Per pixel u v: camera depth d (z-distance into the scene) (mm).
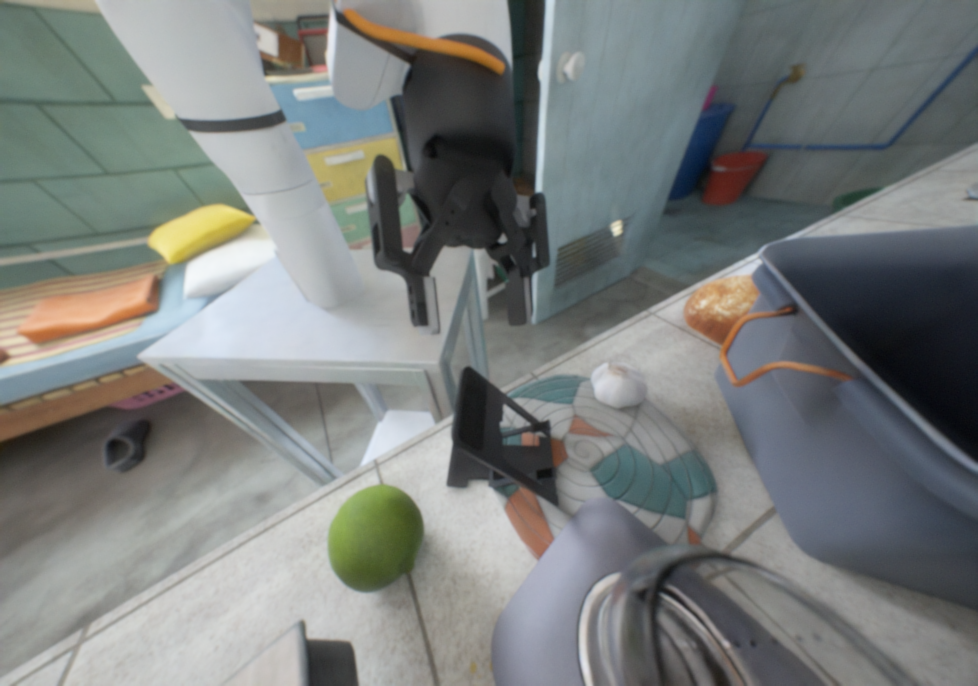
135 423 1378
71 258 1497
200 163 1487
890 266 240
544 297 1511
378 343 410
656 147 1328
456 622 211
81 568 1046
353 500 221
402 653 205
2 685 233
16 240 1416
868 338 273
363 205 1476
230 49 303
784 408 229
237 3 338
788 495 225
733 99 2290
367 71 187
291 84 1178
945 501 148
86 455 1349
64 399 1123
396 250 171
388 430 956
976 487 134
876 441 169
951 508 147
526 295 231
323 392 1439
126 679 221
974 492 133
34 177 1347
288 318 478
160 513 1126
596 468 268
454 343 459
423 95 178
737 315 331
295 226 399
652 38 1037
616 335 388
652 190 1481
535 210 233
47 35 1212
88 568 1042
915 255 235
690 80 1222
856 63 1891
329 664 164
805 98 2048
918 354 250
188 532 1065
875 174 1958
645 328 391
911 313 254
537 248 237
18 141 1294
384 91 201
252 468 1198
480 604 216
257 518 1062
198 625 232
